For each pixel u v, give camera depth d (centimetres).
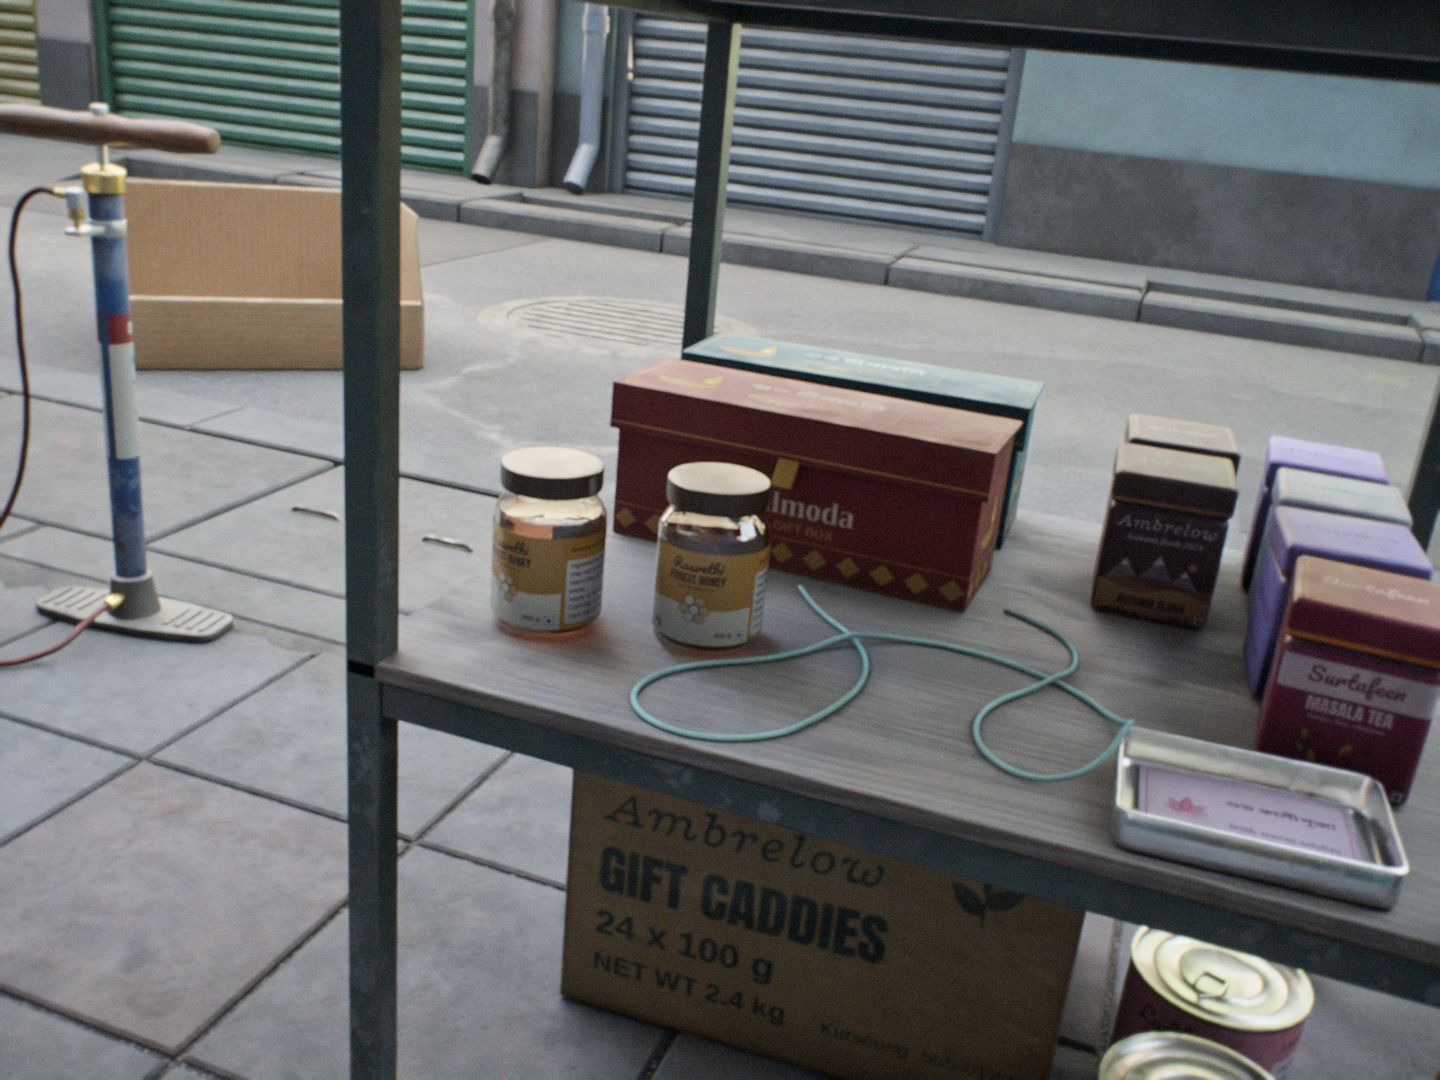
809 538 89.6
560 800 126.8
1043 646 83.1
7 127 137.1
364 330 66.8
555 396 267.0
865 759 67.6
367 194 64.4
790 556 90.5
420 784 127.1
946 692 75.7
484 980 102.0
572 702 70.6
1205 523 85.2
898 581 88.0
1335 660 66.6
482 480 212.2
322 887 110.9
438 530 191.5
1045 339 372.4
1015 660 80.7
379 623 72.2
